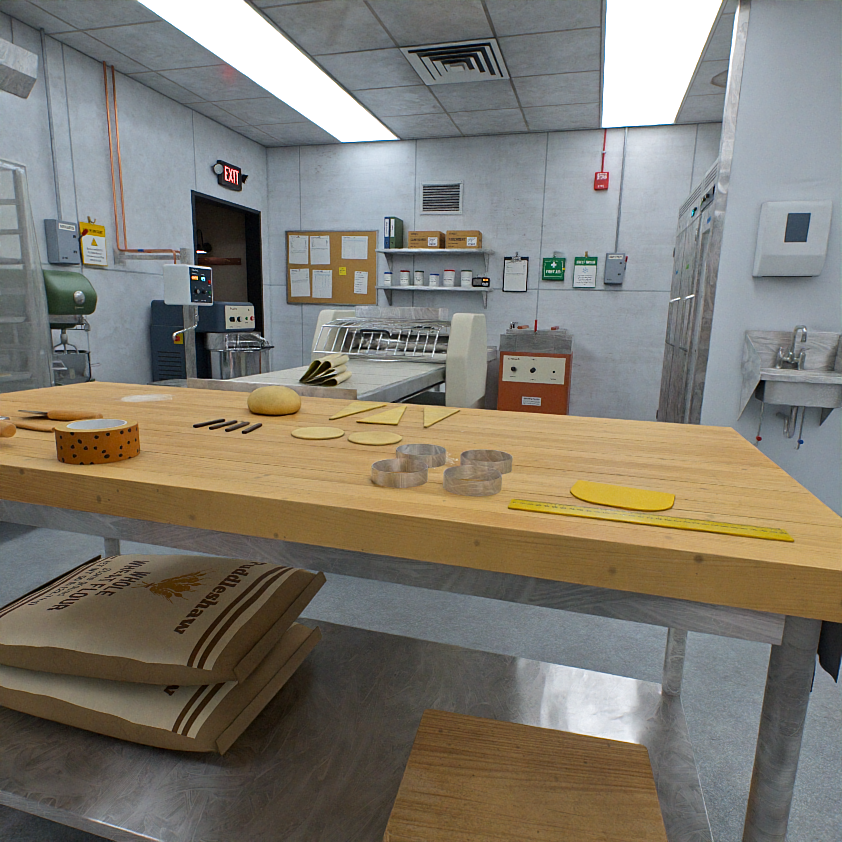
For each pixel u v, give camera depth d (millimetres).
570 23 3187
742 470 916
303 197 5804
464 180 5345
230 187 5273
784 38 2846
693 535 636
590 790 1000
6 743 1143
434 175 5412
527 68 3783
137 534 853
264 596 1274
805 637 614
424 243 5305
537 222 5235
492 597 714
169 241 4615
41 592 1313
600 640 2044
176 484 765
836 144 2864
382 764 1114
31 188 3477
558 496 760
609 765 1057
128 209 4194
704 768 1478
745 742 1573
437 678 1378
